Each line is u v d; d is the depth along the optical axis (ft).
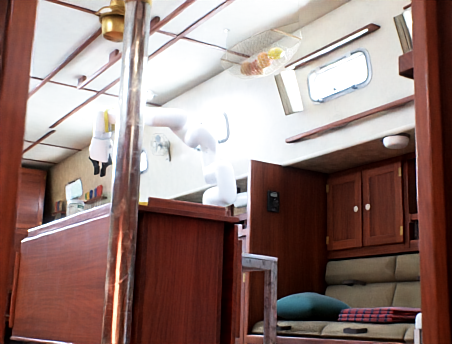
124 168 5.993
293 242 12.103
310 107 11.515
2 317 2.908
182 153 15.293
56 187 22.533
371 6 10.222
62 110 16.613
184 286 6.748
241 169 13.347
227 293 7.165
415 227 10.926
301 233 12.241
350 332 9.083
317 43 11.286
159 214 6.734
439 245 4.550
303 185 12.467
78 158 20.718
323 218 12.596
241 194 14.048
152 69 13.726
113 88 14.923
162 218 6.745
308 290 12.100
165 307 6.592
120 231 5.864
